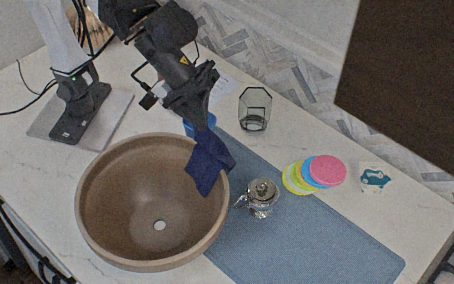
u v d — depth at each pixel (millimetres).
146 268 822
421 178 1077
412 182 1091
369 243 988
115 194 992
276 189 990
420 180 1082
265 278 935
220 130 1174
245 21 698
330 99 1139
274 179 1085
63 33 1000
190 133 1057
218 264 951
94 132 1148
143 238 976
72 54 1031
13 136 1151
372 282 935
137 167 1015
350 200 1057
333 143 1159
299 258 963
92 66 1079
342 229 1007
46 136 1137
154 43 804
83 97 1125
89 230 889
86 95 1130
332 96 1129
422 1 217
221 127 1184
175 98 863
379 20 238
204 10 1283
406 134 266
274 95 1259
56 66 1047
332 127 1187
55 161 1107
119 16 801
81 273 936
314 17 608
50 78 1281
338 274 944
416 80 243
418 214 1038
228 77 1298
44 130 1148
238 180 1081
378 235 1003
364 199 1059
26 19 1281
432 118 248
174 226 993
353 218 1028
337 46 608
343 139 1168
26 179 1073
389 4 230
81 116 1154
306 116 1214
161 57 833
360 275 943
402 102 256
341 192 1070
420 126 257
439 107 242
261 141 1158
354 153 1141
